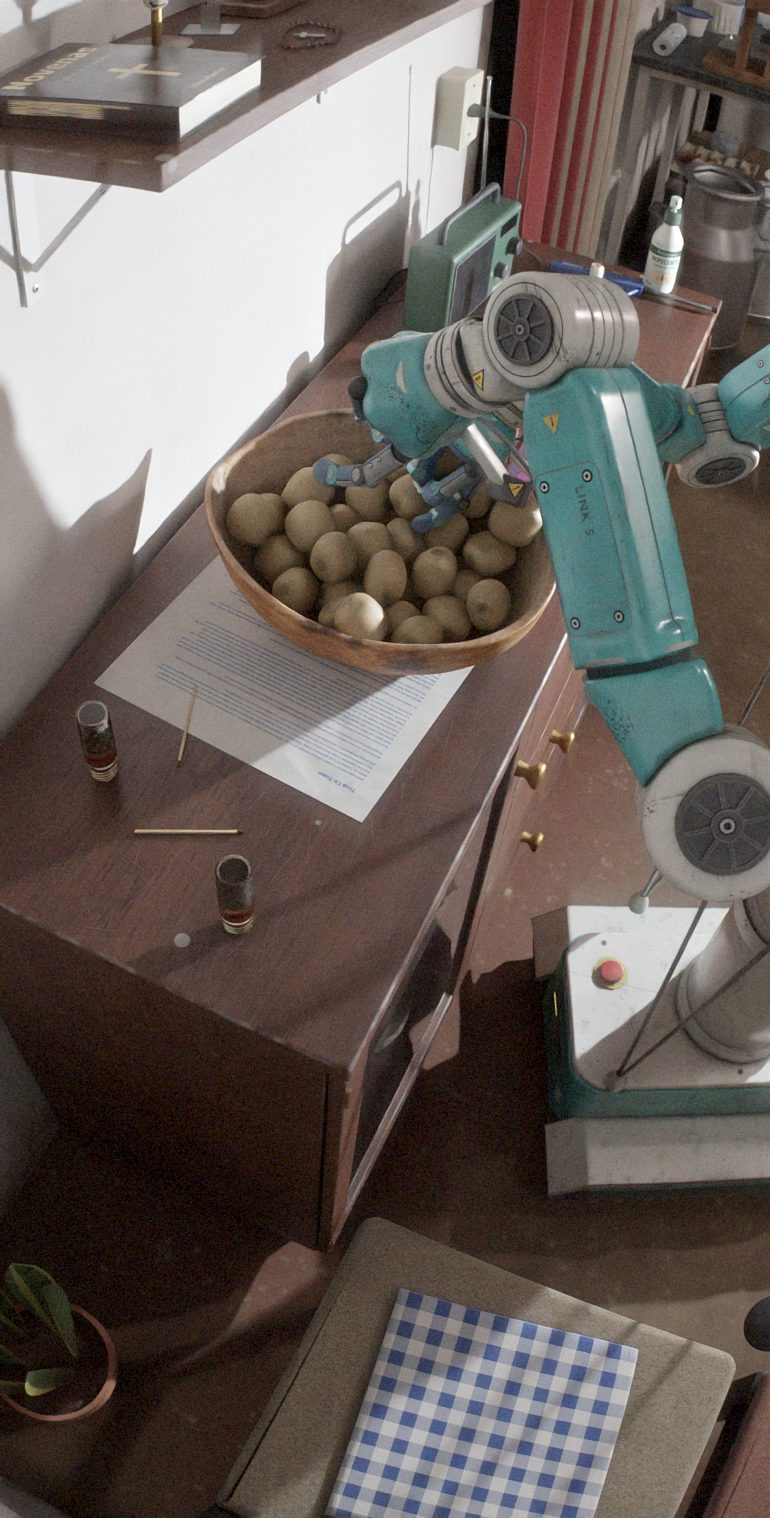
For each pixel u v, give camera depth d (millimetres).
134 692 1083
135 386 1063
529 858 1945
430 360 664
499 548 1095
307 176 1198
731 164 3175
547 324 586
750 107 3395
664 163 3021
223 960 923
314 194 1235
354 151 1278
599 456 598
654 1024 1509
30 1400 1256
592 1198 1585
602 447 597
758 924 1280
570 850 1958
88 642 1119
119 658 1108
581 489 611
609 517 604
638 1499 948
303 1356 1038
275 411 1399
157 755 1041
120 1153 1504
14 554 987
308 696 1090
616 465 600
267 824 1003
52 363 918
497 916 1876
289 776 1034
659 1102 1495
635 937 1588
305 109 1117
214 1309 1475
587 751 2088
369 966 927
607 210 2826
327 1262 1526
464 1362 1034
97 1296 1473
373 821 1010
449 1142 1643
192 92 614
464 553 1109
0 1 627
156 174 602
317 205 1255
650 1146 1514
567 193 1963
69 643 1147
